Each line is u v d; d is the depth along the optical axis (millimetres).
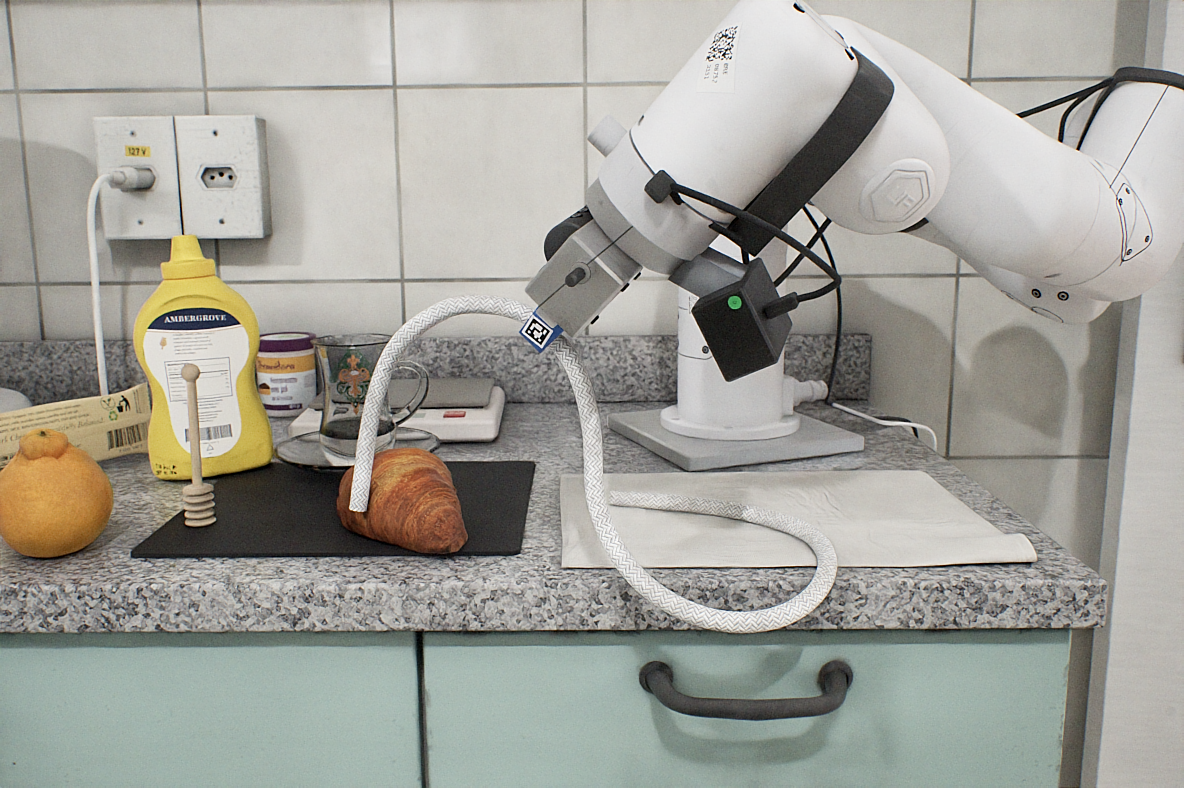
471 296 624
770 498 751
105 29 1063
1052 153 619
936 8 1048
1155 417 967
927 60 635
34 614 609
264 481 809
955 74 1059
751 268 573
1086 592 598
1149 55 937
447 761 638
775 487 778
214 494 775
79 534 645
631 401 1105
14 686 633
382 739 636
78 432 841
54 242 1104
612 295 529
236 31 1061
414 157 1082
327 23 1059
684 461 836
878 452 887
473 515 719
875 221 550
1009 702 626
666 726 632
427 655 625
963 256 872
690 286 569
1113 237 647
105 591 606
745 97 500
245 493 777
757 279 570
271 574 620
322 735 636
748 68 496
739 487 779
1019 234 629
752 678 625
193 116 1038
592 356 1096
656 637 621
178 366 805
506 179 1085
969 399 1122
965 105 638
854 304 1104
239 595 605
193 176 1048
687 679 626
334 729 635
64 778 644
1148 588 997
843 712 629
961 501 748
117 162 1046
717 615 557
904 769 635
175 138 1046
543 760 637
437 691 630
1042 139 622
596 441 605
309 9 1056
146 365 803
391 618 606
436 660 626
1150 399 964
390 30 1059
